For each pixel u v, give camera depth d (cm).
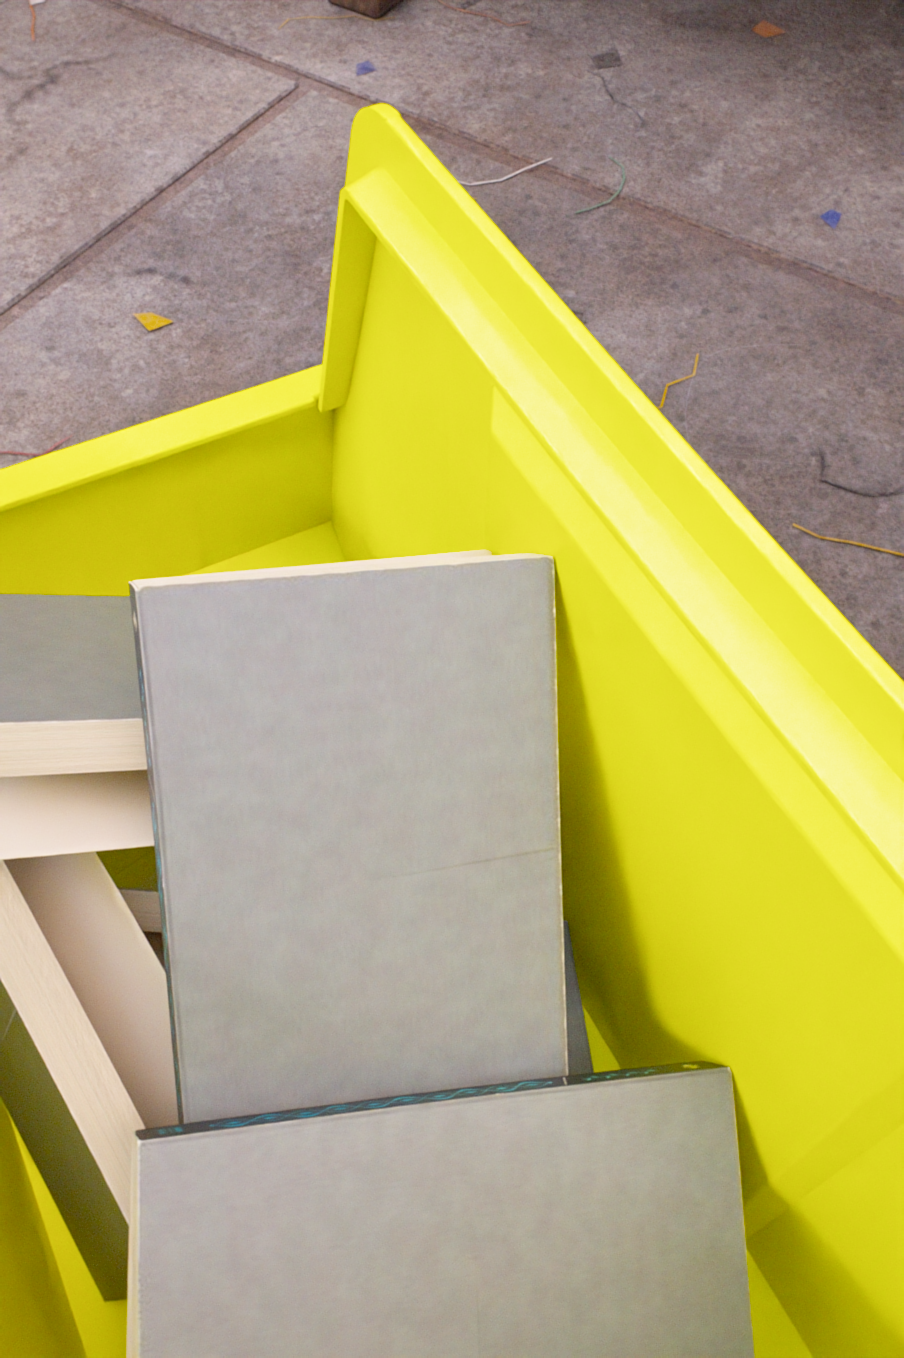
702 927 31.5
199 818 28.4
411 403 38.9
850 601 57.1
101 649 34.6
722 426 63.6
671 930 33.7
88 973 36.7
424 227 33.8
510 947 32.2
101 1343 38.5
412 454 40.5
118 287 68.5
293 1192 28.8
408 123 79.0
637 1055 41.3
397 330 38.2
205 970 29.1
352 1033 30.9
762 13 87.7
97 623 36.7
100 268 69.4
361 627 29.0
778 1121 32.2
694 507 26.9
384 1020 31.1
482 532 36.1
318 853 29.6
